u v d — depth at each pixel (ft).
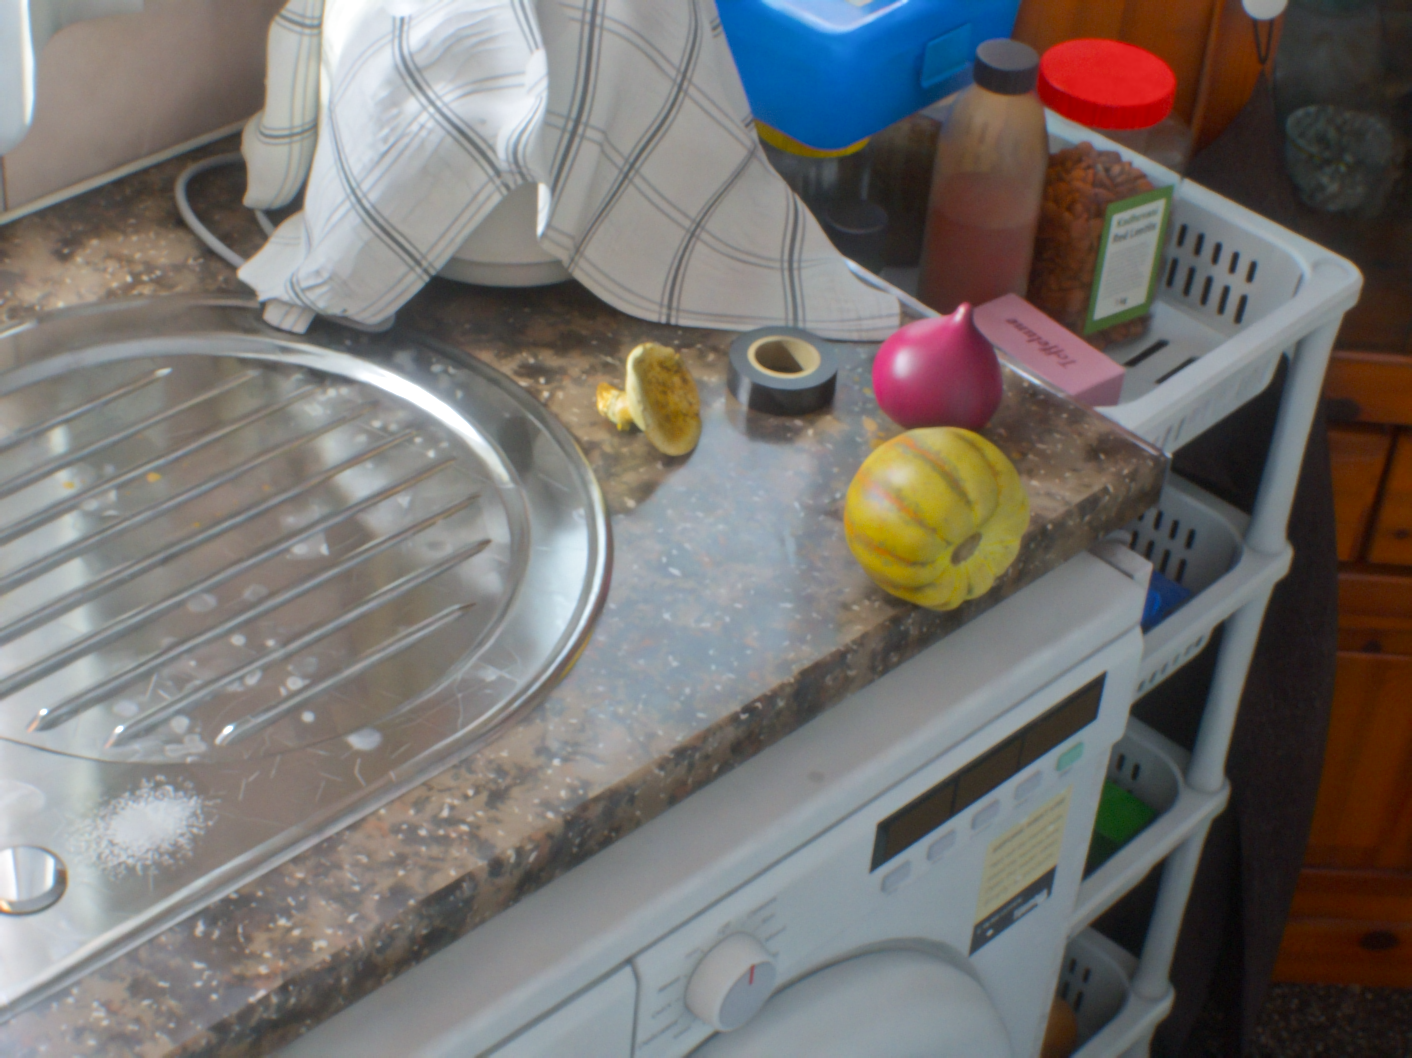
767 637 4.713
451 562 4.823
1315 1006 8.211
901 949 5.365
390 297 5.228
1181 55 6.439
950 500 4.608
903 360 5.072
